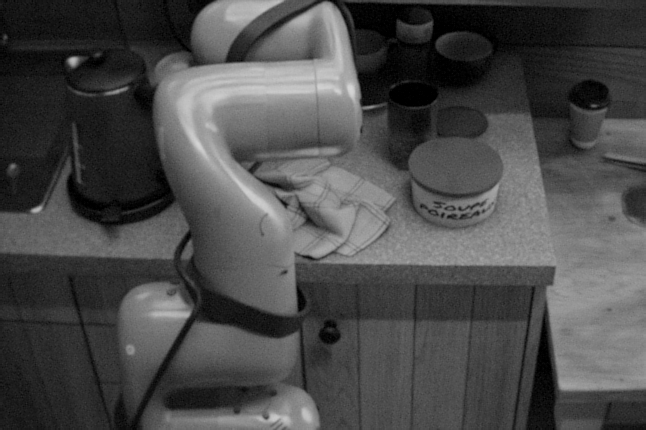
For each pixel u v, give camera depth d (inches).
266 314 32.16
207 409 34.26
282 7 35.89
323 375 63.40
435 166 58.38
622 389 55.95
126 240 56.74
